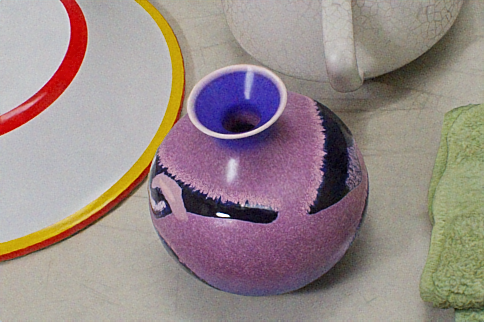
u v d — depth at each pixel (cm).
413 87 73.5
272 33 70.6
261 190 60.6
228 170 60.9
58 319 67.3
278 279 61.9
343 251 63.1
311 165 61.3
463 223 64.1
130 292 67.7
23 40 73.1
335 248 62.2
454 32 75.6
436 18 70.5
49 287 68.7
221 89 61.5
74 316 67.3
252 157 60.7
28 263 69.8
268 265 61.2
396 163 70.3
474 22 75.8
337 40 66.0
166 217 62.3
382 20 69.1
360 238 67.7
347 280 66.2
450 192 65.5
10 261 70.1
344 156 62.2
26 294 68.6
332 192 61.1
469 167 66.0
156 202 62.9
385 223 68.0
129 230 70.2
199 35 78.5
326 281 66.4
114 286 68.1
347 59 65.8
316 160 61.5
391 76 74.2
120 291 67.8
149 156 72.0
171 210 62.0
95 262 69.2
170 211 62.0
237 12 72.1
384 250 67.0
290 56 70.8
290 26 69.8
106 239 70.1
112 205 70.8
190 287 67.4
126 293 67.7
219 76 61.5
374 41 69.5
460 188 65.4
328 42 66.1
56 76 71.1
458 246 63.6
